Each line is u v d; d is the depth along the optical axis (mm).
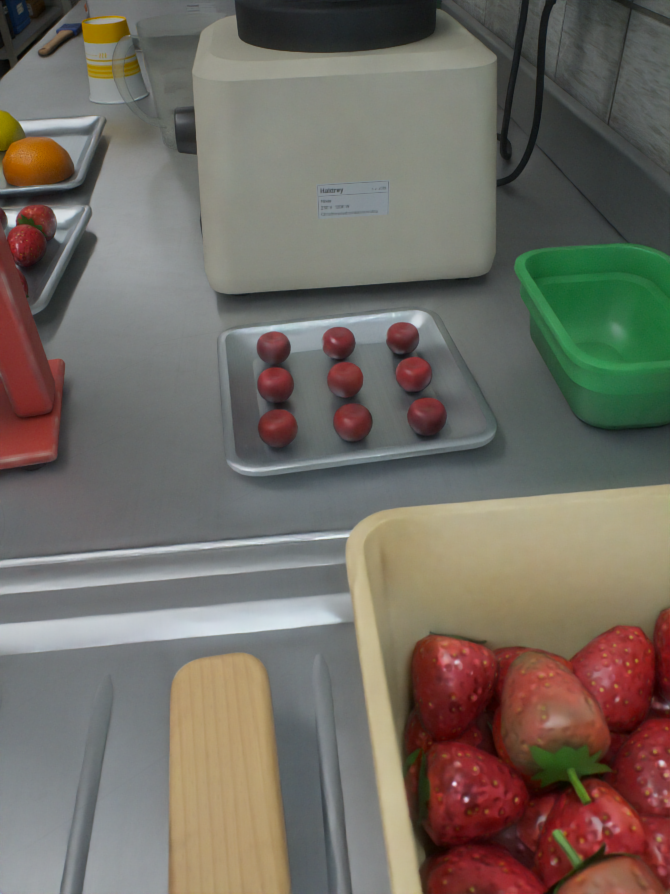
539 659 217
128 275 583
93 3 1181
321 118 469
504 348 486
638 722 242
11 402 412
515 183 709
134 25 1206
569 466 395
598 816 204
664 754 218
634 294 473
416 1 469
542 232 622
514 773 220
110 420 438
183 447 416
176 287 565
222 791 234
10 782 275
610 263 474
